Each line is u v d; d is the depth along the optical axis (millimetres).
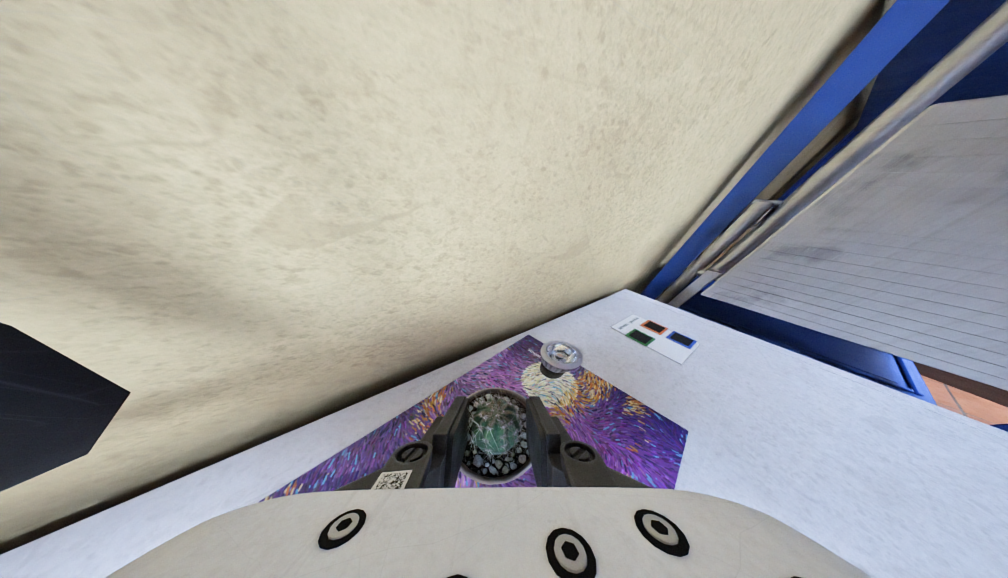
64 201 52
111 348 75
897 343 188
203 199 63
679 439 142
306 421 164
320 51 57
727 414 160
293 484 111
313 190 75
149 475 120
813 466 131
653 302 322
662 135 158
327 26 55
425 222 105
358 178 79
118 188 54
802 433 150
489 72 79
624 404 163
